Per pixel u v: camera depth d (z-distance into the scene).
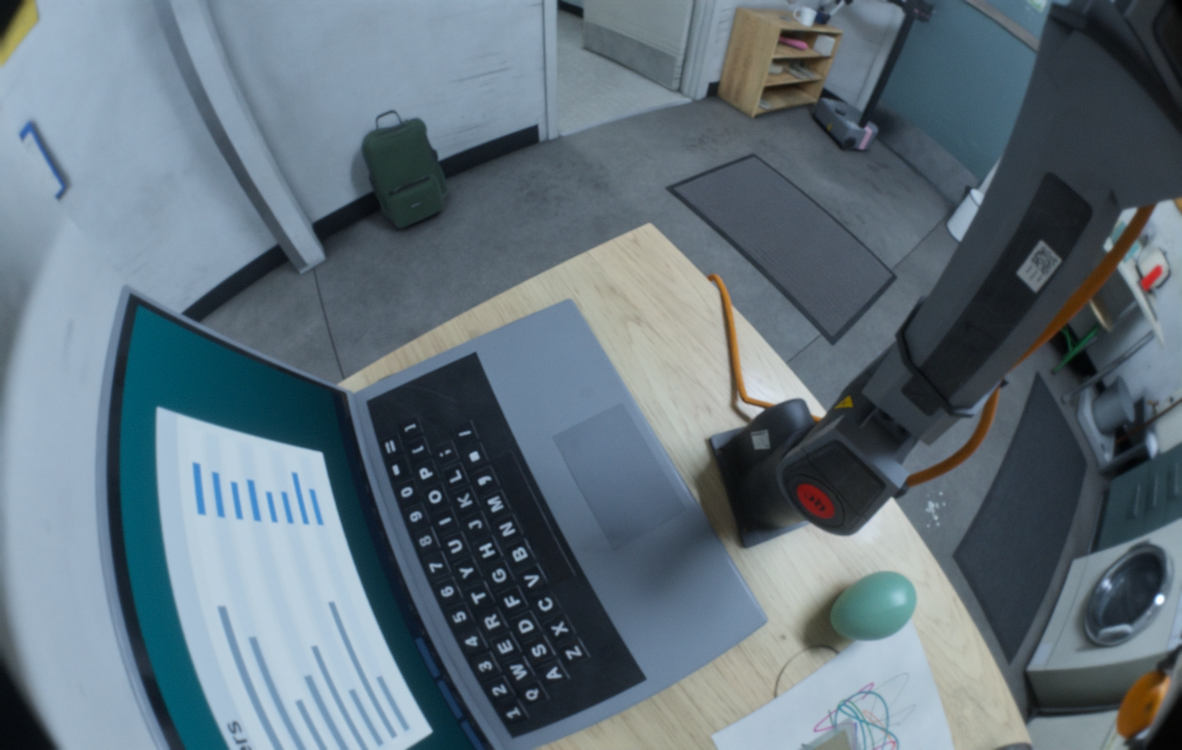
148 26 0.367
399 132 1.171
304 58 0.849
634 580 0.269
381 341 1.205
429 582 0.258
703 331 0.392
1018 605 0.771
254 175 0.931
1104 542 0.693
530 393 0.337
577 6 2.727
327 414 0.275
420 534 0.274
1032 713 0.491
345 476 0.258
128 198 0.670
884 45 1.615
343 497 0.243
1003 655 0.688
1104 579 0.510
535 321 0.371
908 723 0.199
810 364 1.233
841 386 1.199
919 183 1.881
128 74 0.415
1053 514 0.925
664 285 0.417
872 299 1.382
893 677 0.227
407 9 0.933
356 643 0.171
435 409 0.325
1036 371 1.276
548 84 1.492
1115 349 1.035
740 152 1.785
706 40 1.703
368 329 1.224
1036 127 0.053
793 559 0.290
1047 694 0.469
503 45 1.247
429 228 1.446
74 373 0.125
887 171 1.884
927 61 1.456
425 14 0.984
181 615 0.085
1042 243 0.065
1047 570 0.811
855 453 0.157
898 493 0.181
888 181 1.829
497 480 0.300
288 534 0.178
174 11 0.371
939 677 0.218
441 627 0.243
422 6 0.954
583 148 1.719
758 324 1.297
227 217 1.042
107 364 0.101
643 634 0.249
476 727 0.196
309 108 0.994
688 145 1.778
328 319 1.236
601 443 0.319
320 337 1.201
